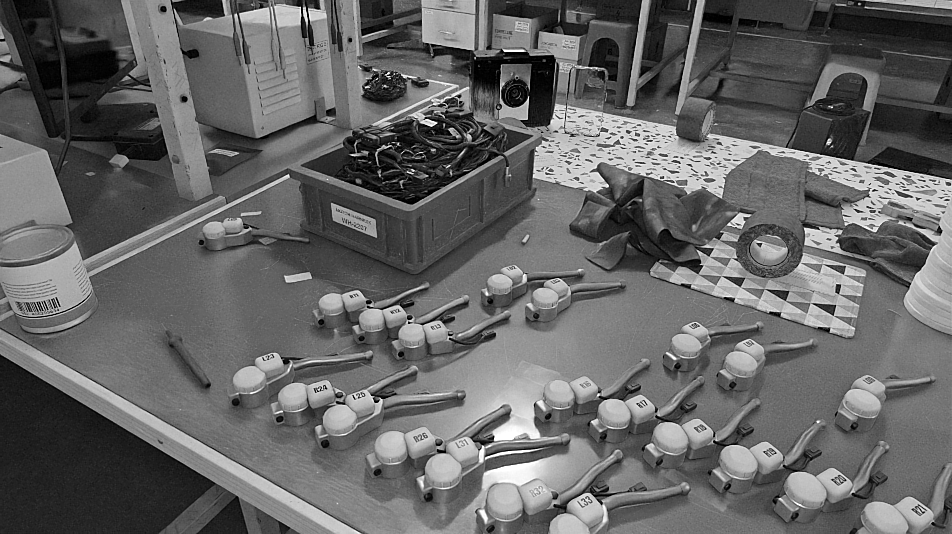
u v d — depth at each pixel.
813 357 0.738
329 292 0.827
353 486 0.572
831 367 0.724
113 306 0.791
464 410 0.654
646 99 4.150
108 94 1.493
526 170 1.045
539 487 0.532
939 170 3.245
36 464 1.566
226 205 1.027
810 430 0.625
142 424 0.635
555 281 0.798
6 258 0.695
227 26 1.214
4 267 0.694
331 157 0.962
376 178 0.938
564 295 0.798
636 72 3.771
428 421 0.640
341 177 0.965
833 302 0.827
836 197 1.054
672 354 0.707
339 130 1.327
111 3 1.357
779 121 3.842
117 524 1.431
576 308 0.809
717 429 0.640
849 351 0.749
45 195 0.908
